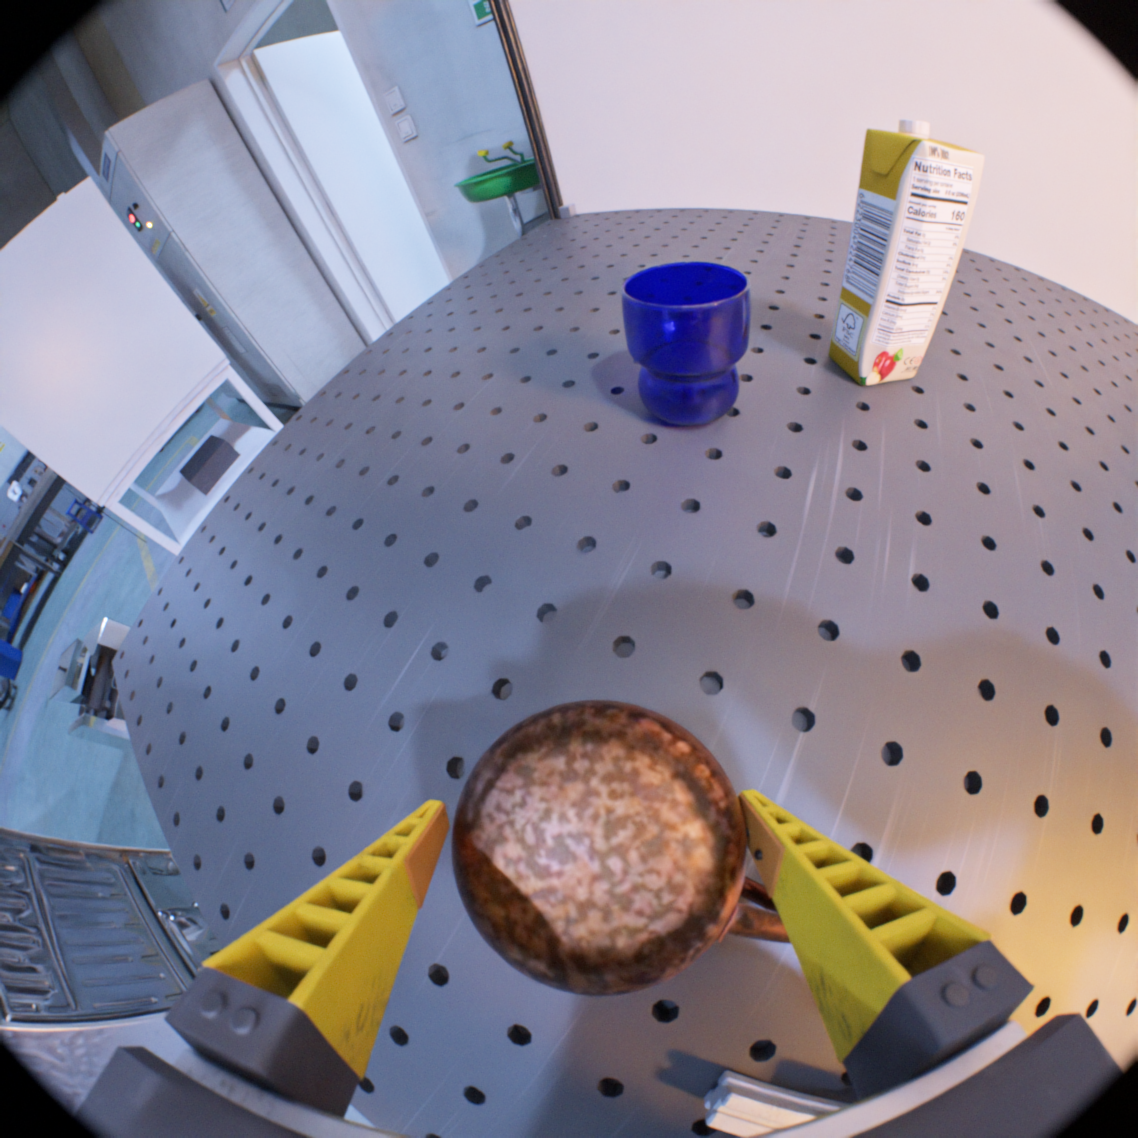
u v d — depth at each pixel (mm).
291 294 1726
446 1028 121
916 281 180
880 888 51
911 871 119
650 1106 88
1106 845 79
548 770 98
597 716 104
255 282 1521
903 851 124
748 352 316
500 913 80
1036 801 115
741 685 184
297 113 1083
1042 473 190
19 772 1414
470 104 805
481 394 364
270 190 1310
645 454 275
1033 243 306
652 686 194
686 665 196
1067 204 214
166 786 219
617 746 97
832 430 251
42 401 731
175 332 1140
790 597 200
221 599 312
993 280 336
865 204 169
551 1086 100
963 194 124
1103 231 194
